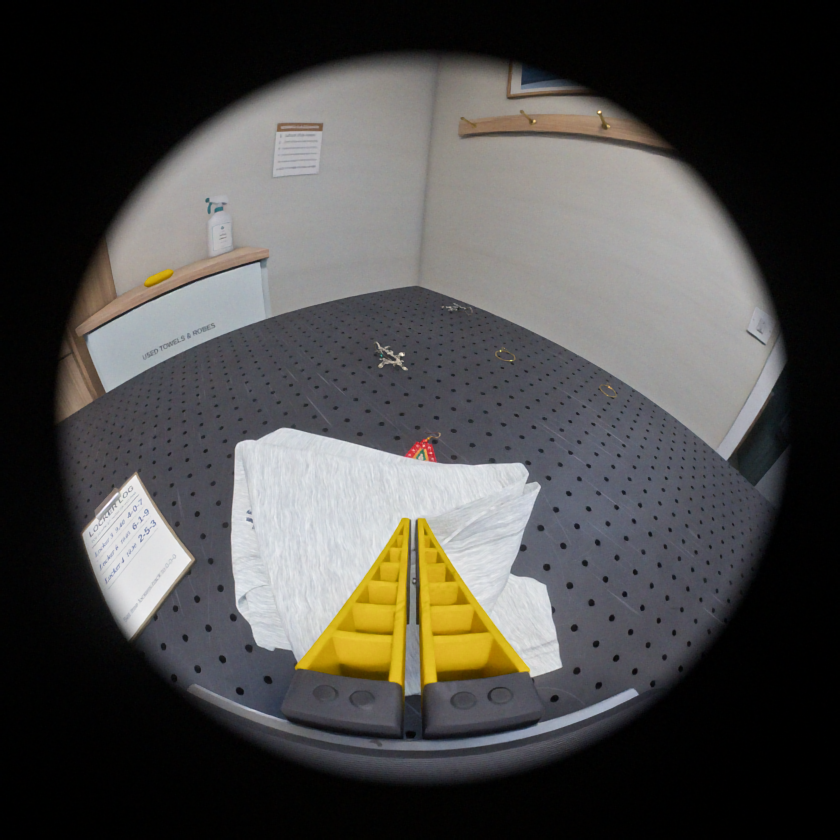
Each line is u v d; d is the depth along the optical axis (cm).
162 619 9.9
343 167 85.3
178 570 13.2
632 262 65.8
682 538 18.2
